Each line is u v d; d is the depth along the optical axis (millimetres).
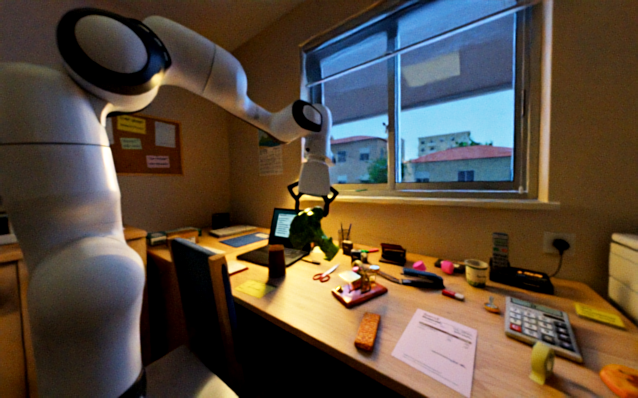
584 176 743
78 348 278
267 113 632
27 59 1102
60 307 235
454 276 814
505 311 593
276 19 1581
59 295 235
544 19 837
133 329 342
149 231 1538
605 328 518
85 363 290
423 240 1062
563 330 485
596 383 381
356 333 520
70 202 283
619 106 692
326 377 982
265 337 860
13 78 252
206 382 490
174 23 370
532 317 533
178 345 1102
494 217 894
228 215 1785
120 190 1406
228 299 597
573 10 739
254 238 1424
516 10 860
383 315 588
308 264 966
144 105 386
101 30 260
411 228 1093
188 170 1755
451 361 432
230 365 607
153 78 314
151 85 320
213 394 462
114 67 274
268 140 1700
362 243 1262
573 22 741
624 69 683
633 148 680
